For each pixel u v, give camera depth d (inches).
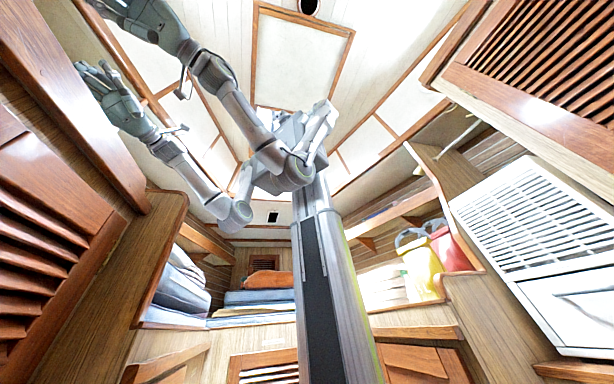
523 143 19.05
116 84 17.18
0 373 8.56
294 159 17.88
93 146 11.63
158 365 14.55
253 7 35.22
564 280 17.39
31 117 9.28
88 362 11.40
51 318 10.59
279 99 50.29
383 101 52.50
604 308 15.32
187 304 27.80
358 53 45.58
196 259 57.06
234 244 88.80
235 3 36.92
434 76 29.90
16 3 7.55
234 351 38.26
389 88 51.28
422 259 25.96
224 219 23.93
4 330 8.66
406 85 47.41
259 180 32.02
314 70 45.22
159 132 20.62
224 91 16.82
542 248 18.91
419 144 44.86
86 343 11.89
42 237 10.00
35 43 8.28
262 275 63.32
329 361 17.97
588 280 16.16
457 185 35.80
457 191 34.33
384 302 48.57
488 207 23.69
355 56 46.07
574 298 16.76
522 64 19.27
